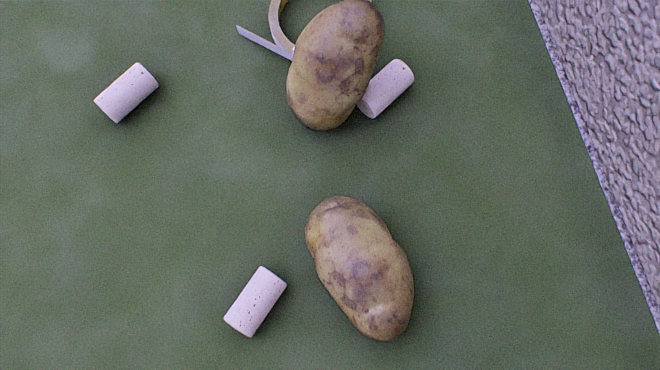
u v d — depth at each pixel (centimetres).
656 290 39.8
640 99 36.4
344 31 37.6
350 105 40.9
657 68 34.1
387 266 37.4
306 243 39.8
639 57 35.5
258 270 40.0
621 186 40.9
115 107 42.9
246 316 38.7
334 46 38.2
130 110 44.1
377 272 37.2
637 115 37.1
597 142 42.6
